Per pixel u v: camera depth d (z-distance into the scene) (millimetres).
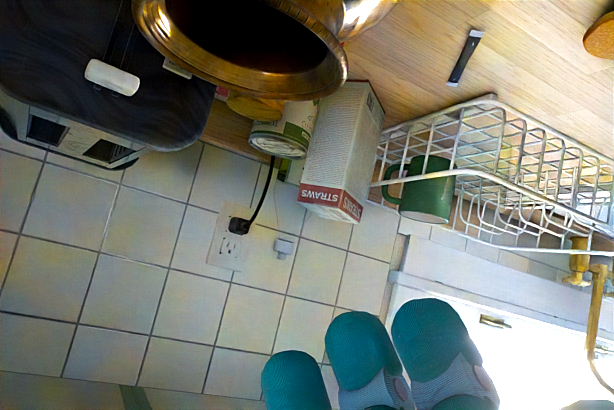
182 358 757
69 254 687
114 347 711
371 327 123
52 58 327
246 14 349
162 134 369
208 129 771
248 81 313
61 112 335
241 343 803
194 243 771
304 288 861
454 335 105
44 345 669
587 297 1225
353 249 911
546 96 510
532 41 421
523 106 545
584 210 995
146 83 362
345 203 567
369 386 115
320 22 215
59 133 515
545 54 435
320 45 290
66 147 497
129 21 355
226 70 309
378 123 638
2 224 650
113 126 350
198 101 385
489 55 460
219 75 311
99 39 344
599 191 702
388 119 686
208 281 780
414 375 107
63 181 686
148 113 363
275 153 611
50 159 679
